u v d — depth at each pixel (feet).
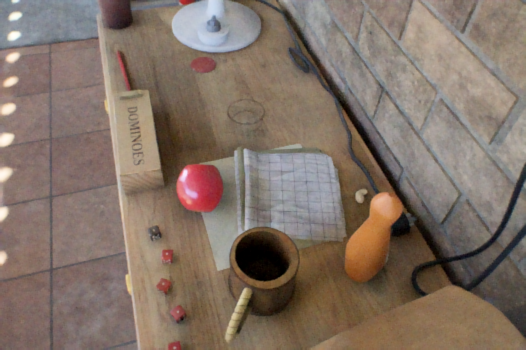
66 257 4.825
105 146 5.912
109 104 2.834
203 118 2.798
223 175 2.499
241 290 1.861
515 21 1.586
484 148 1.874
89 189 5.441
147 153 2.365
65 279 4.659
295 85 3.064
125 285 4.653
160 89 2.957
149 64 3.125
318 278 2.122
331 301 2.050
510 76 1.655
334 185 2.429
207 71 3.096
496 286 1.947
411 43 2.199
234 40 3.271
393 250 2.246
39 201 5.280
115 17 3.295
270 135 2.733
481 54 1.787
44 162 5.674
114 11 3.256
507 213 1.643
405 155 2.444
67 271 4.719
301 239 2.254
